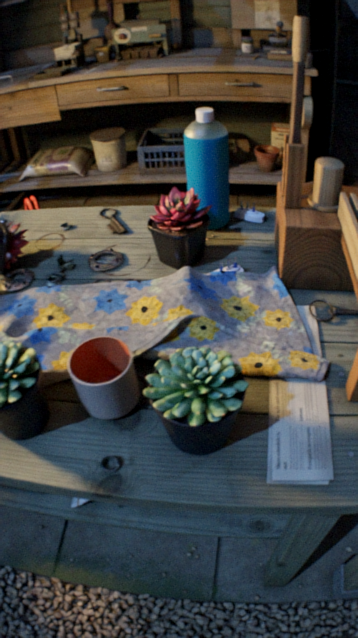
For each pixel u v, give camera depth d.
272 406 0.555
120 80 1.759
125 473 0.502
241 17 1.853
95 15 1.911
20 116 1.915
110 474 0.502
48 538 1.145
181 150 2.120
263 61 1.710
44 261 0.828
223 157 0.756
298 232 0.640
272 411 0.549
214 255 0.800
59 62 1.859
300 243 0.653
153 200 2.511
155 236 0.746
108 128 2.279
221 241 0.831
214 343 0.633
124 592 1.028
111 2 1.852
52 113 1.898
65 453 0.526
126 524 0.952
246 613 0.968
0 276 0.806
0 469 0.509
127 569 1.075
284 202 0.663
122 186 2.681
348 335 0.636
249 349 0.620
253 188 2.544
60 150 2.388
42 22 2.029
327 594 0.964
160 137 2.529
